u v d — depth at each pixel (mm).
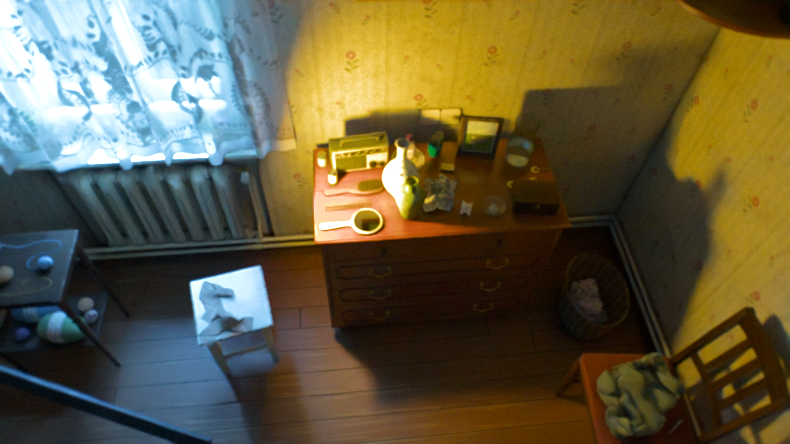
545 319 2928
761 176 2021
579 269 2937
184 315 2870
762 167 2013
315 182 2277
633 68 2304
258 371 2716
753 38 2014
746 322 1996
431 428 2590
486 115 2434
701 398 2460
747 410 2169
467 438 2569
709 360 2388
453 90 2301
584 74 2303
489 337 2860
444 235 2161
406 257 2293
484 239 2245
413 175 2143
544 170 2357
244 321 2403
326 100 2275
